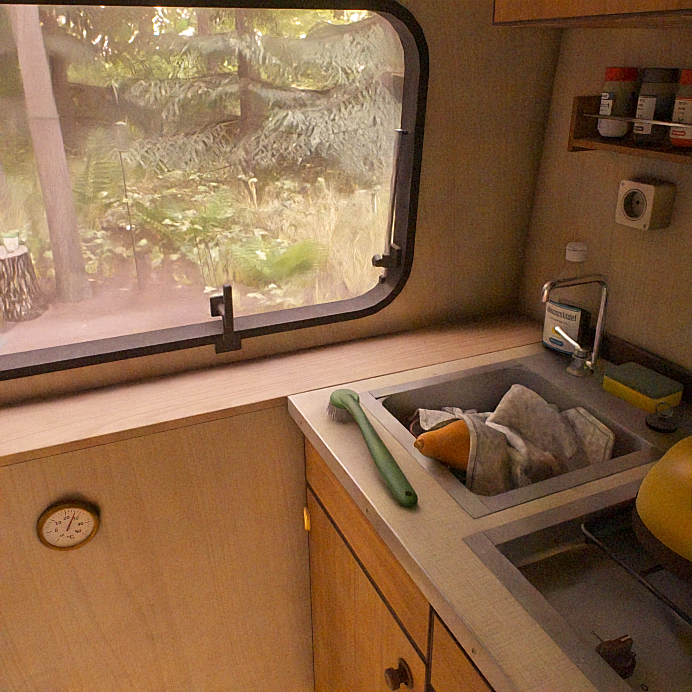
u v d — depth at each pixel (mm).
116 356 1024
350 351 1155
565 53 1096
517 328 1245
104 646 1039
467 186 1154
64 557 954
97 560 978
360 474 818
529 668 559
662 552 664
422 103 1043
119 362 1035
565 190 1150
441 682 725
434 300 1240
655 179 975
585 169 1099
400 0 959
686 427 911
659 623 647
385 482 803
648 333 1038
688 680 589
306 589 1174
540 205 1216
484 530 719
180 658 1112
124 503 962
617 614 658
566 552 740
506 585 644
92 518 936
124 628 1043
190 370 1091
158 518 995
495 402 1106
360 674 986
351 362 1114
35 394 1002
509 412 940
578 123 1002
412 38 993
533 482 879
